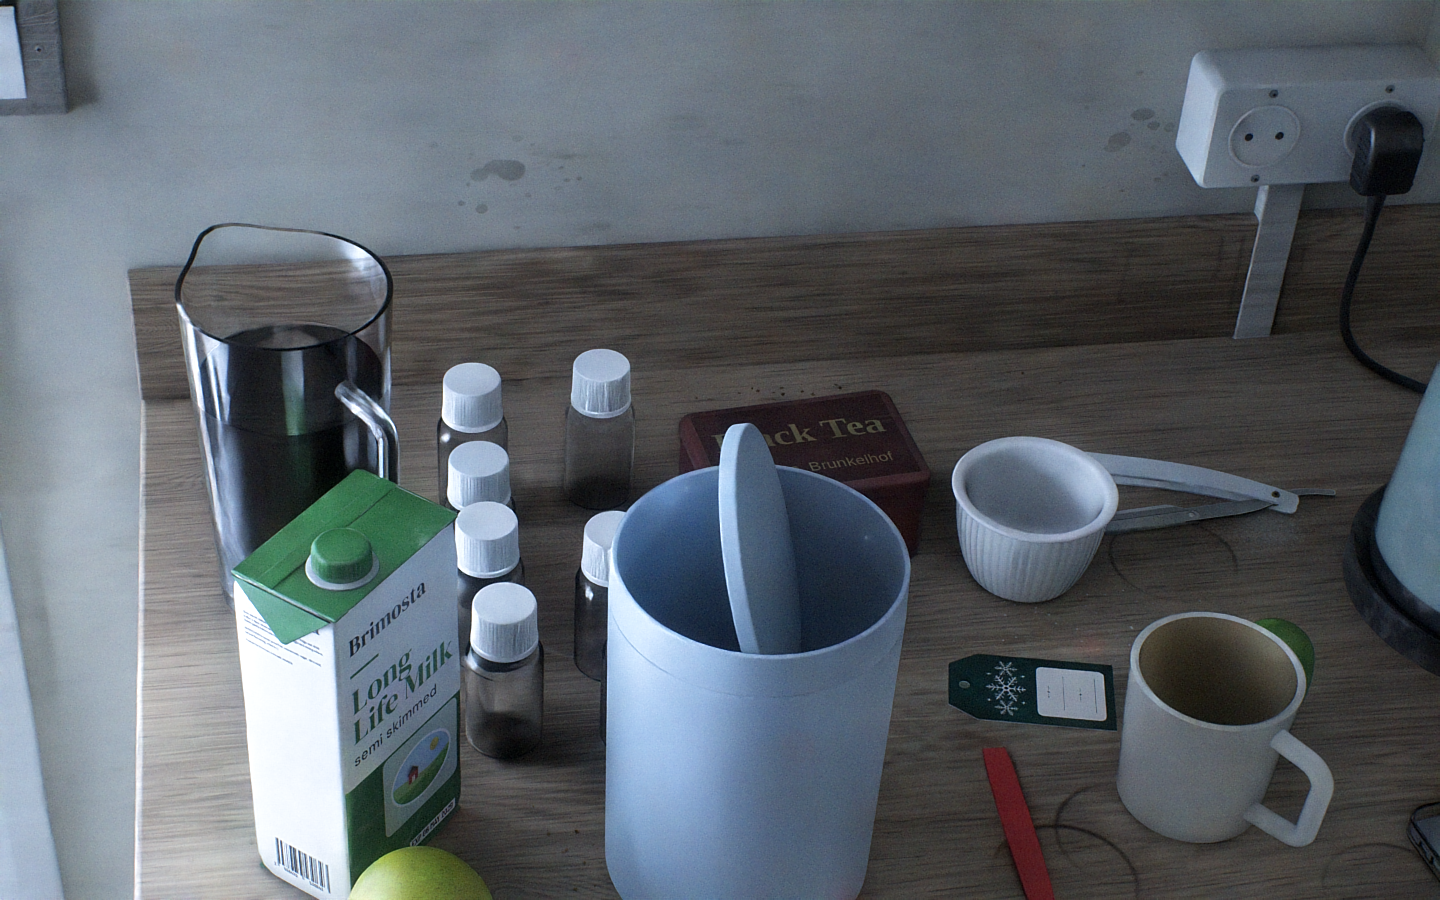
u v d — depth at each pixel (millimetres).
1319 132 1478
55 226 1424
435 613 1145
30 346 1472
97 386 1498
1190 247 1554
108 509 1557
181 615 1351
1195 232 1547
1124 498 1472
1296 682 1228
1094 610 1392
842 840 1151
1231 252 1562
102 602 1604
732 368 1553
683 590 1192
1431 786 1298
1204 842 1253
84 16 1345
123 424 1519
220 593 1367
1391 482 1392
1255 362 1586
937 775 1286
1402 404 1559
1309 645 1319
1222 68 1461
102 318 1468
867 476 1376
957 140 1489
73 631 1615
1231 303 1588
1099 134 1504
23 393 1492
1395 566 1377
